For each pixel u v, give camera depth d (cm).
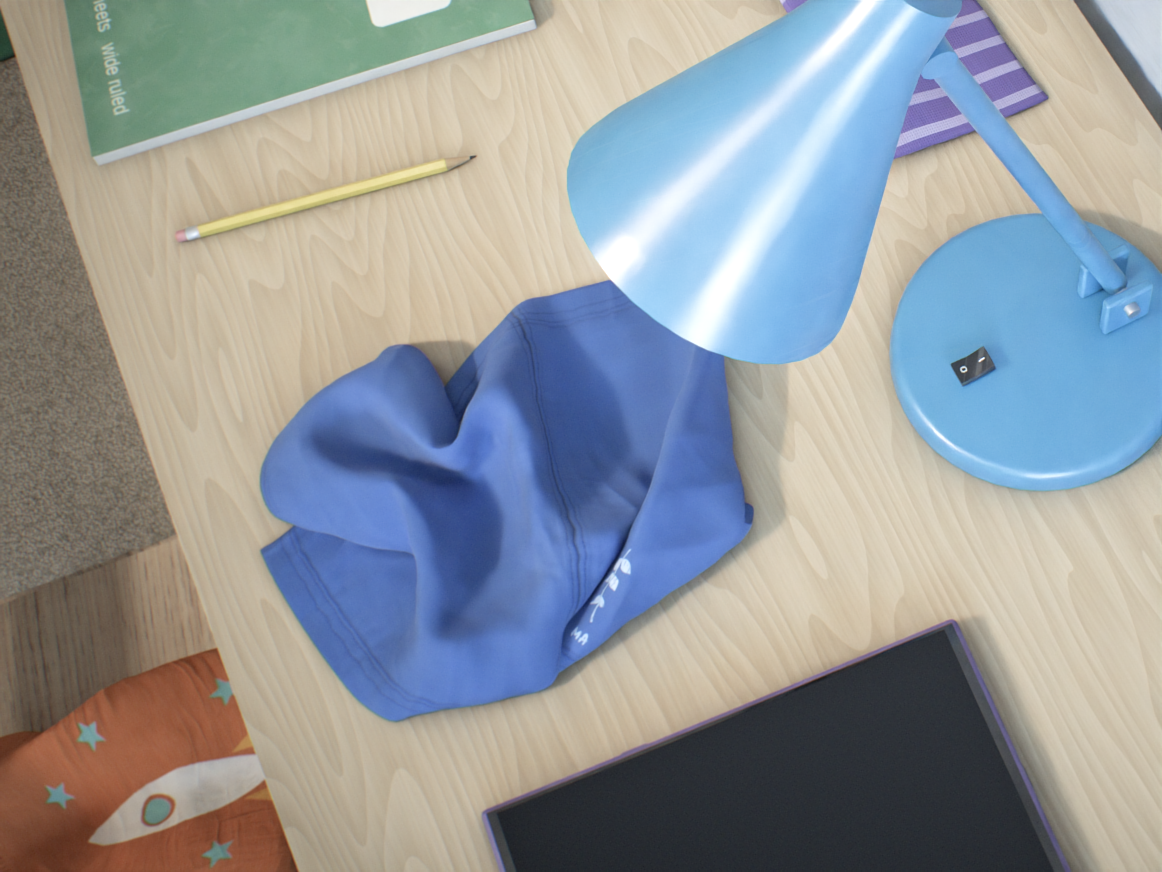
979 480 108.3
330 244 116.4
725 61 80.0
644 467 108.8
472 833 99.6
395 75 122.0
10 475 190.9
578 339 112.7
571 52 122.5
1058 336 110.0
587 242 80.4
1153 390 108.6
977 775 99.2
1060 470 106.6
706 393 107.7
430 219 117.0
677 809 98.8
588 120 120.1
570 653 102.9
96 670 133.9
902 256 115.1
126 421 193.5
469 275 115.2
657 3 124.1
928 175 117.7
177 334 113.7
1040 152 118.3
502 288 114.7
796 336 81.8
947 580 105.6
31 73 122.8
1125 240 113.4
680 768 99.8
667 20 123.5
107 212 117.8
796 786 99.2
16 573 186.0
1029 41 122.1
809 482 108.5
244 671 103.9
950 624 103.1
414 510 104.0
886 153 80.0
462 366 112.2
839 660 103.6
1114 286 107.8
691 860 97.5
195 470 109.6
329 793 100.7
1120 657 103.3
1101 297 111.3
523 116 120.3
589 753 101.5
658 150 79.7
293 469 106.6
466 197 117.7
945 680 101.6
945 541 106.7
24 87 213.0
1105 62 121.2
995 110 87.6
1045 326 110.3
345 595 105.6
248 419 111.0
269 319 114.1
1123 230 115.6
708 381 108.2
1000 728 100.4
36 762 124.3
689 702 102.7
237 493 108.9
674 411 106.4
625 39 122.9
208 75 121.1
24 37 124.2
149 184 118.7
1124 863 98.2
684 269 79.1
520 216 117.0
